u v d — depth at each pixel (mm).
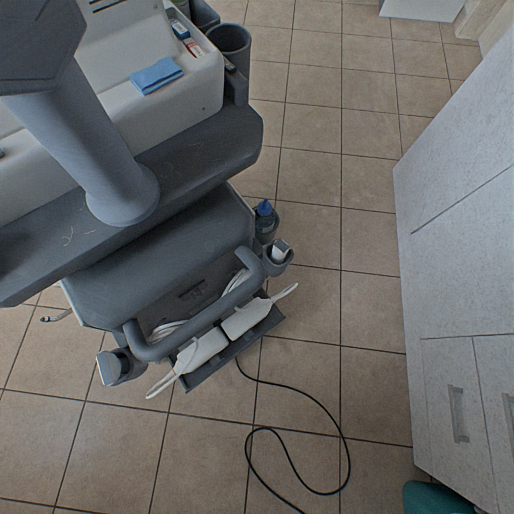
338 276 1100
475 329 710
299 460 887
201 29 466
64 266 352
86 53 317
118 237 372
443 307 834
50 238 360
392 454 895
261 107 1403
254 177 1257
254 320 753
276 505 847
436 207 925
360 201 1219
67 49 193
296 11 1671
